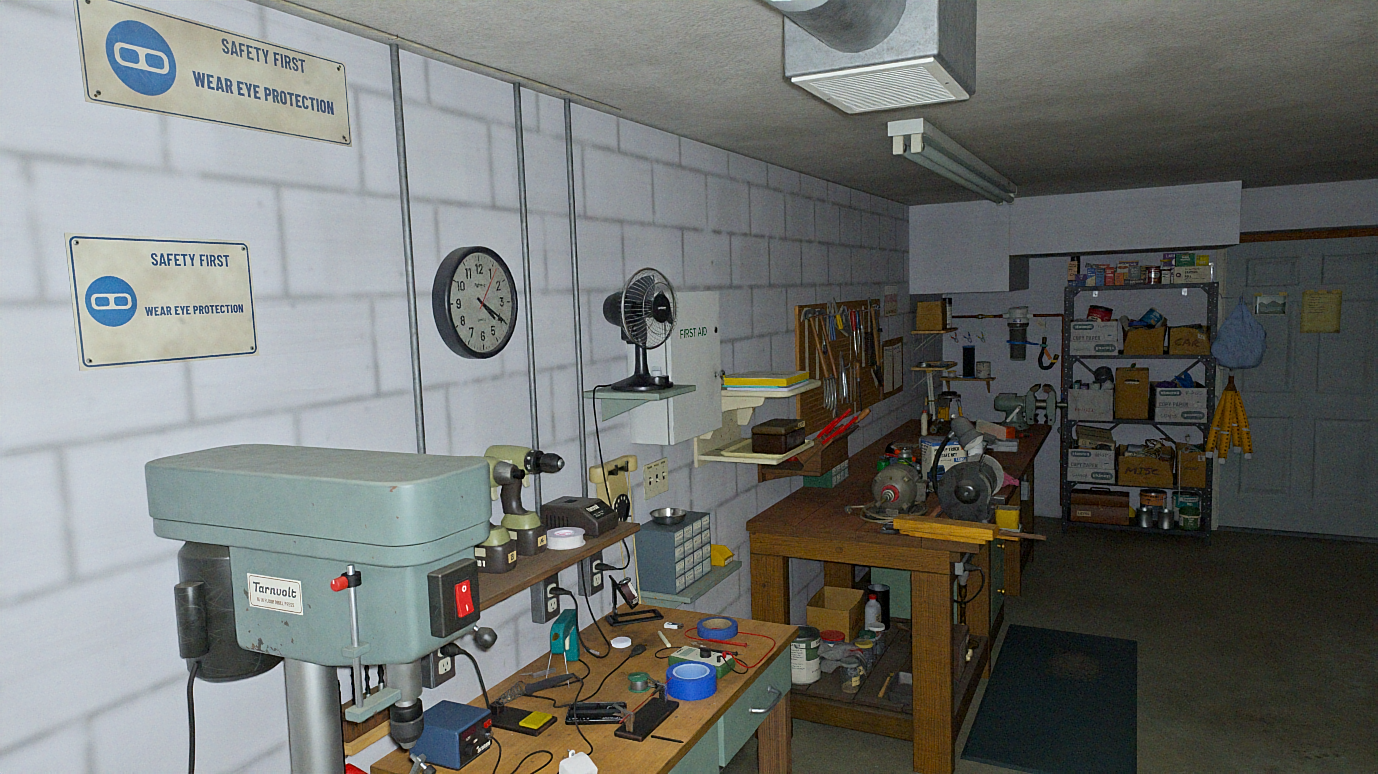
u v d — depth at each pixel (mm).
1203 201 5355
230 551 1368
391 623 1236
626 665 2312
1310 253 6209
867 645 3802
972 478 3388
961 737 3677
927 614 3336
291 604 1320
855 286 4989
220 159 1542
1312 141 3785
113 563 1397
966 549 3244
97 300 1366
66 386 1332
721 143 3239
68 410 1335
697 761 1979
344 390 1787
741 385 3106
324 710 1402
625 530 2314
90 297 1358
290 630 1328
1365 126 3448
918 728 3400
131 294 1411
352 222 1797
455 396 2076
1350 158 4431
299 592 1310
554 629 2205
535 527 2128
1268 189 5739
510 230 2245
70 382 1337
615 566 2733
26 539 1291
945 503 3443
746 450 3237
